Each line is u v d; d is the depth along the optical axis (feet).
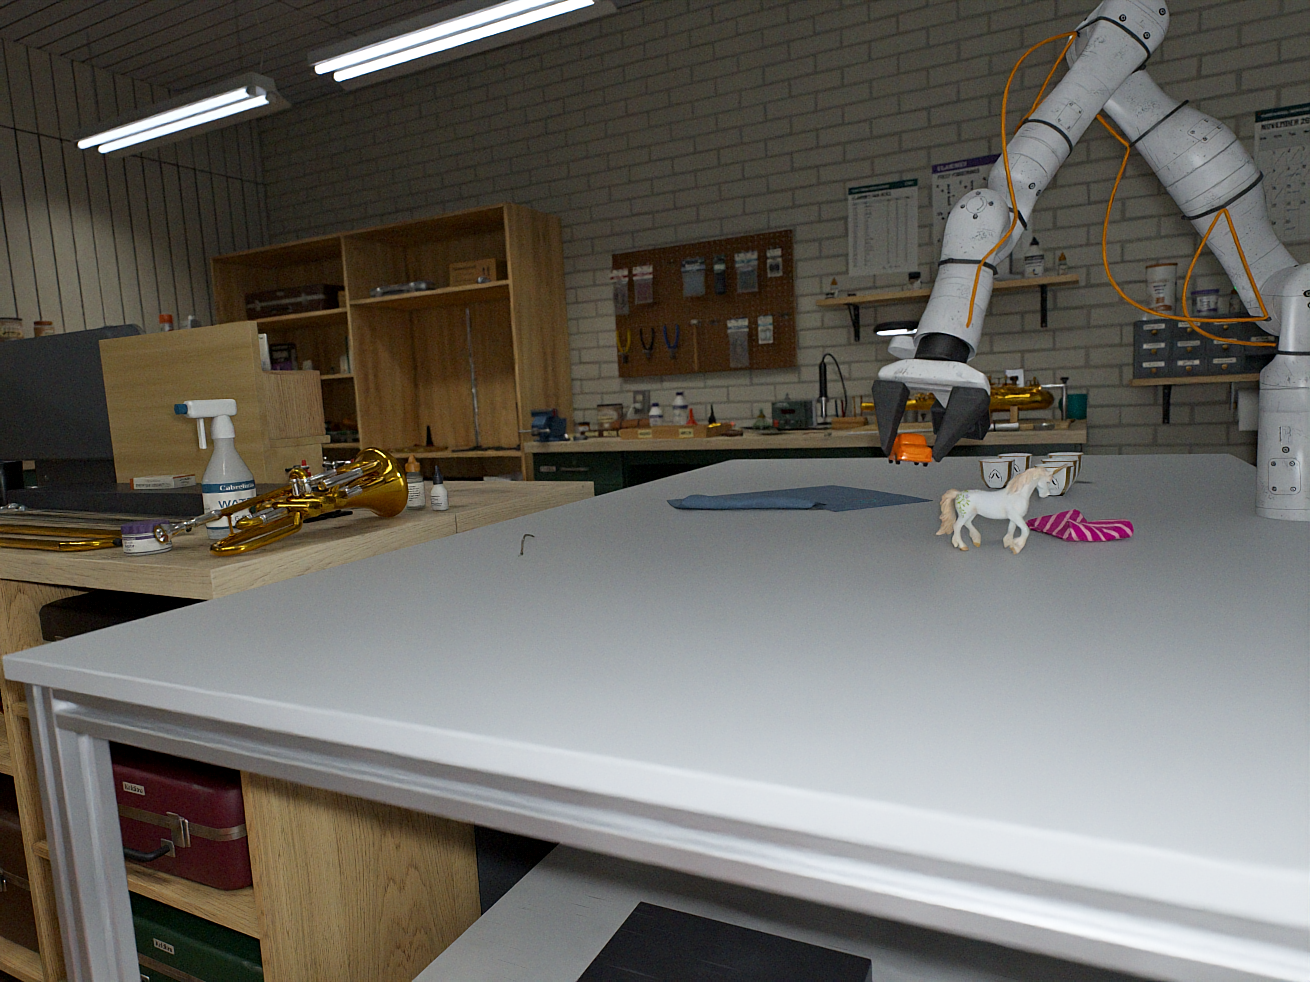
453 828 4.707
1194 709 1.685
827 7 11.212
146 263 14.415
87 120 13.544
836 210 11.503
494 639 2.438
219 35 12.779
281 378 5.557
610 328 13.350
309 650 2.426
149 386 5.747
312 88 15.083
